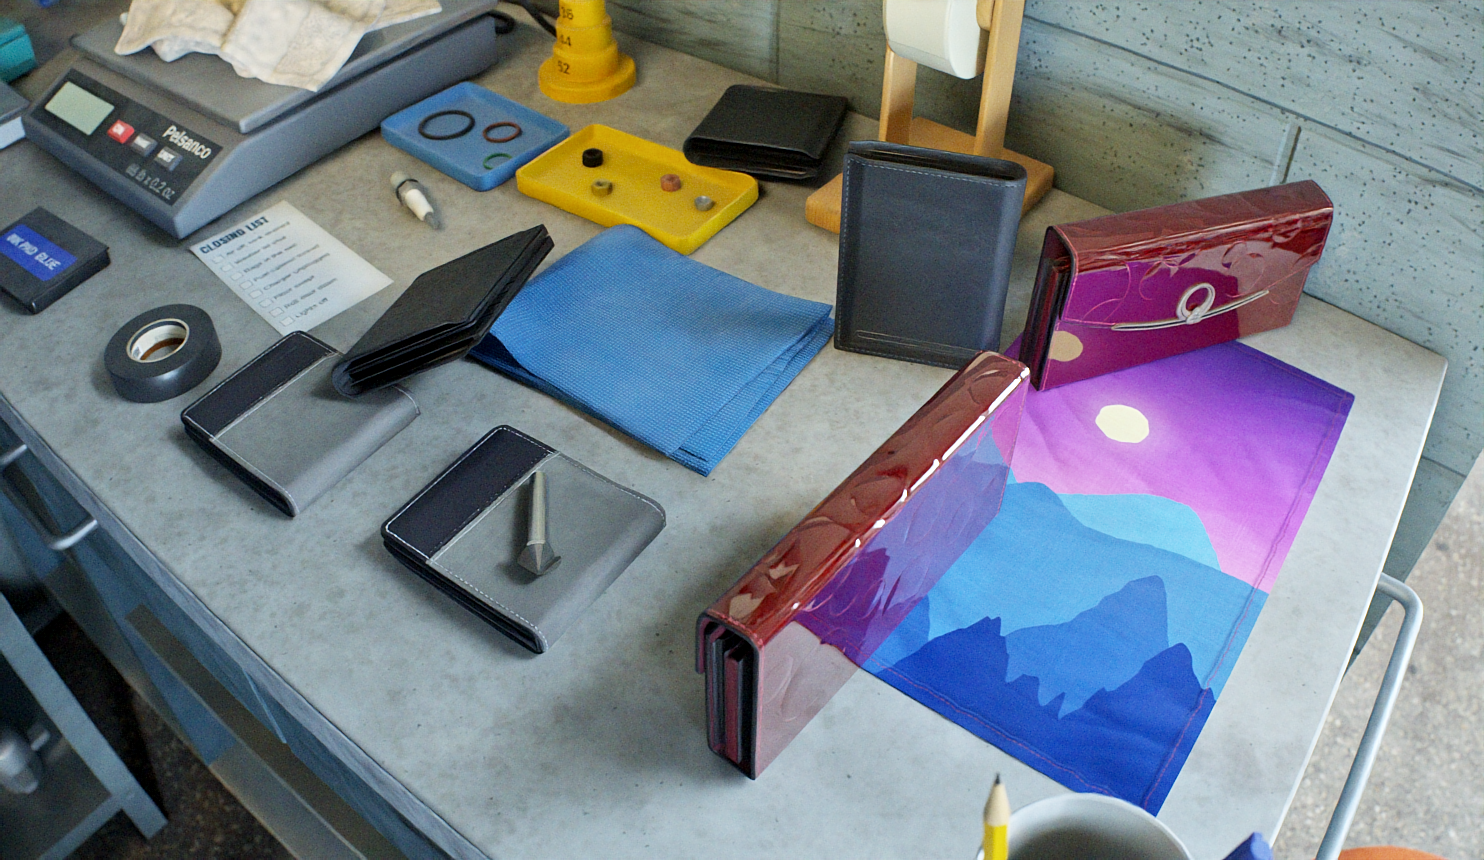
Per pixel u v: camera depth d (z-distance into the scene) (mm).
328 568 544
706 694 444
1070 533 568
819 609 427
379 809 598
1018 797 462
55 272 701
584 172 801
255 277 717
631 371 643
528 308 669
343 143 821
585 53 873
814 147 769
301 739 630
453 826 450
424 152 807
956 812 458
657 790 464
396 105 847
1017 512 578
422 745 475
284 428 586
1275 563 553
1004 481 553
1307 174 679
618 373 641
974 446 488
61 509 798
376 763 470
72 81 848
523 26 993
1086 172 785
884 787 466
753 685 415
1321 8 613
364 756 472
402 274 719
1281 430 625
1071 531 569
